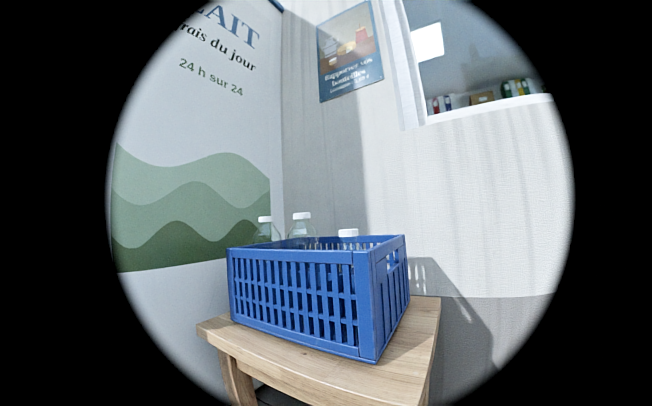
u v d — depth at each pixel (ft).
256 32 2.971
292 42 3.347
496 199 1.847
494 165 1.869
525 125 1.736
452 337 1.930
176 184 1.869
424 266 2.134
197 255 1.971
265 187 2.891
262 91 3.015
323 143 2.872
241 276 1.589
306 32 3.203
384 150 2.432
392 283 1.442
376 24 2.577
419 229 2.186
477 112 2.339
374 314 1.070
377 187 2.445
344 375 0.989
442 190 2.098
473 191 1.953
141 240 1.540
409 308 1.755
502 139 1.840
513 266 1.731
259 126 2.908
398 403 0.758
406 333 1.354
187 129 2.003
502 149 1.838
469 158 1.986
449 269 2.013
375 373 0.985
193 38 2.044
